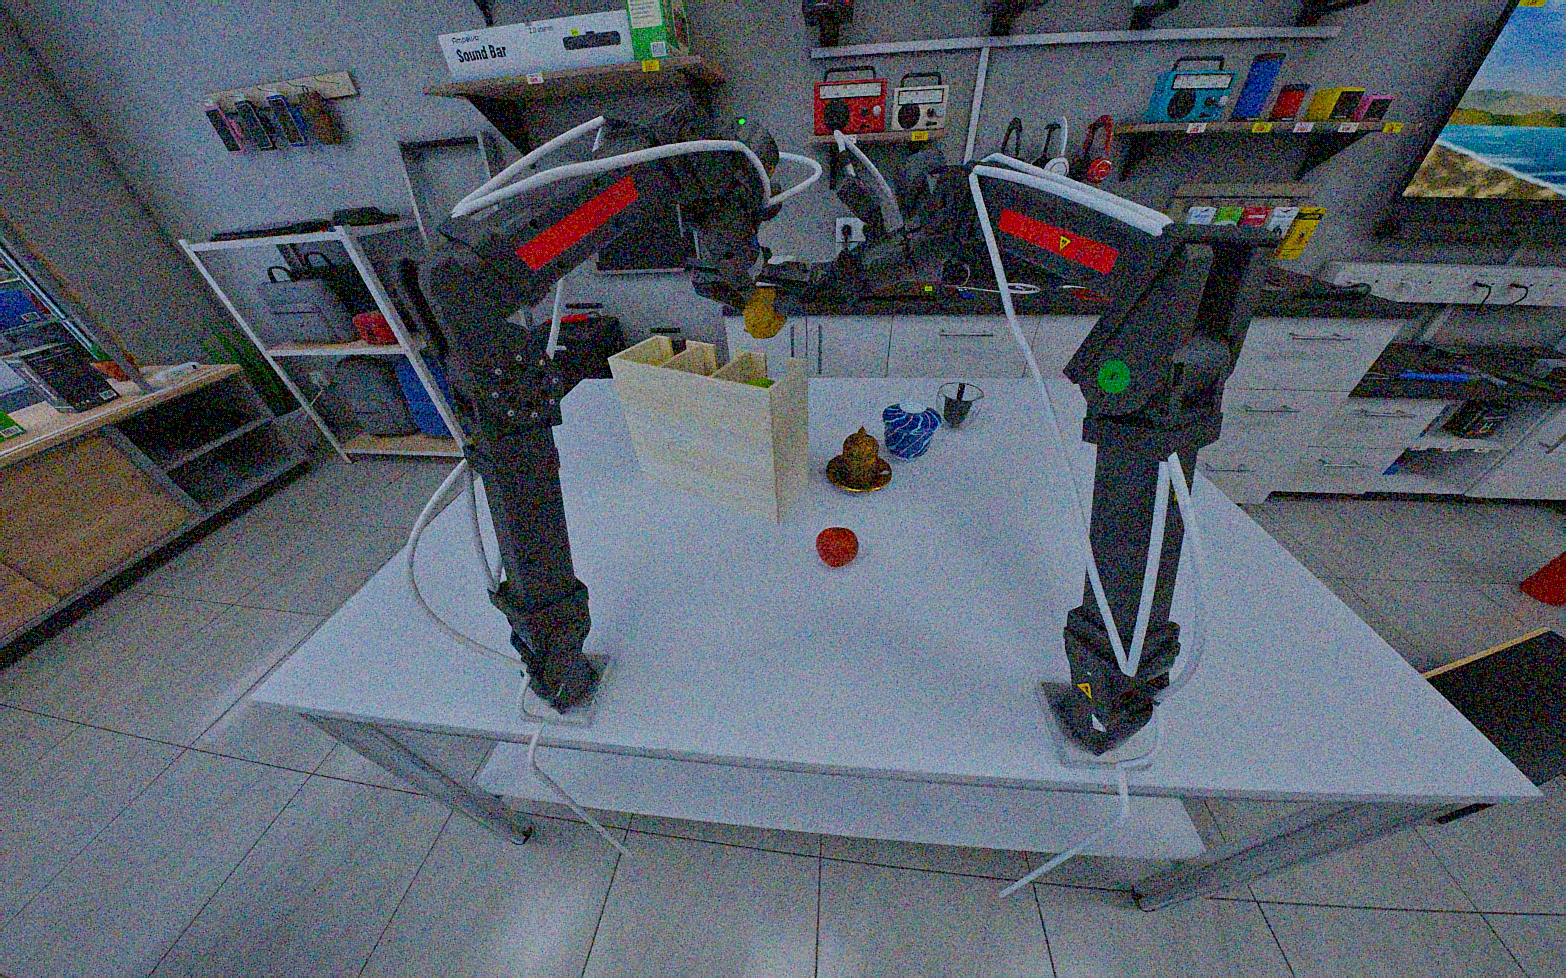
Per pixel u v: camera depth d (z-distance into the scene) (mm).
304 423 2427
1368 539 1545
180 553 1793
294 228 1622
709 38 1409
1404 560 1456
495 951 817
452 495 2047
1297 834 548
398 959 808
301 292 1809
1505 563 1412
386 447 2252
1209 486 746
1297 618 530
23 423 1522
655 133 330
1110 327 289
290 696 511
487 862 933
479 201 282
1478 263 1485
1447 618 1264
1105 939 789
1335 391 1332
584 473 870
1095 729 401
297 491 2135
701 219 424
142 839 967
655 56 1211
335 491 2119
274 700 507
